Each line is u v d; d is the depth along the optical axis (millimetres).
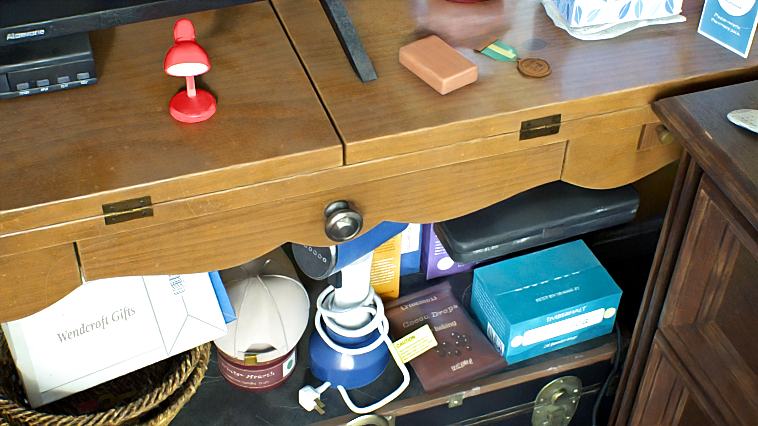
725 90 1026
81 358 1199
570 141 1087
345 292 1257
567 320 1353
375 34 1093
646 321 1187
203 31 1089
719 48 1091
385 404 1314
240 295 1267
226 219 1000
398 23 1109
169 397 1307
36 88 993
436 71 1014
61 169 921
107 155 937
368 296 1270
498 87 1029
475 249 1225
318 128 973
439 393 1329
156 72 1033
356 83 1028
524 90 1026
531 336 1346
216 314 1204
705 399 1079
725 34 1085
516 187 1105
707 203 1007
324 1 1050
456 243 1219
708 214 1011
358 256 1197
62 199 893
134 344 1200
